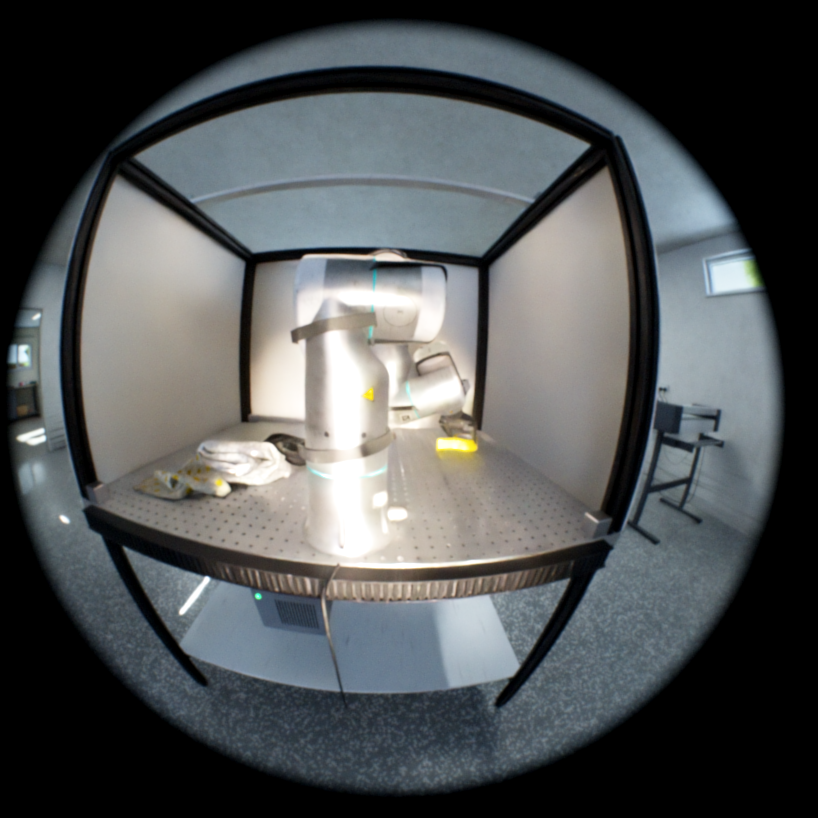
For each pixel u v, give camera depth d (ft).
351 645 1.991
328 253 3.150
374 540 1.140
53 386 5.486
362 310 0.994
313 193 5.922
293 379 3.548
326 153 4.290
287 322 3.409
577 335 1.638
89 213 0.637
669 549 3.397
